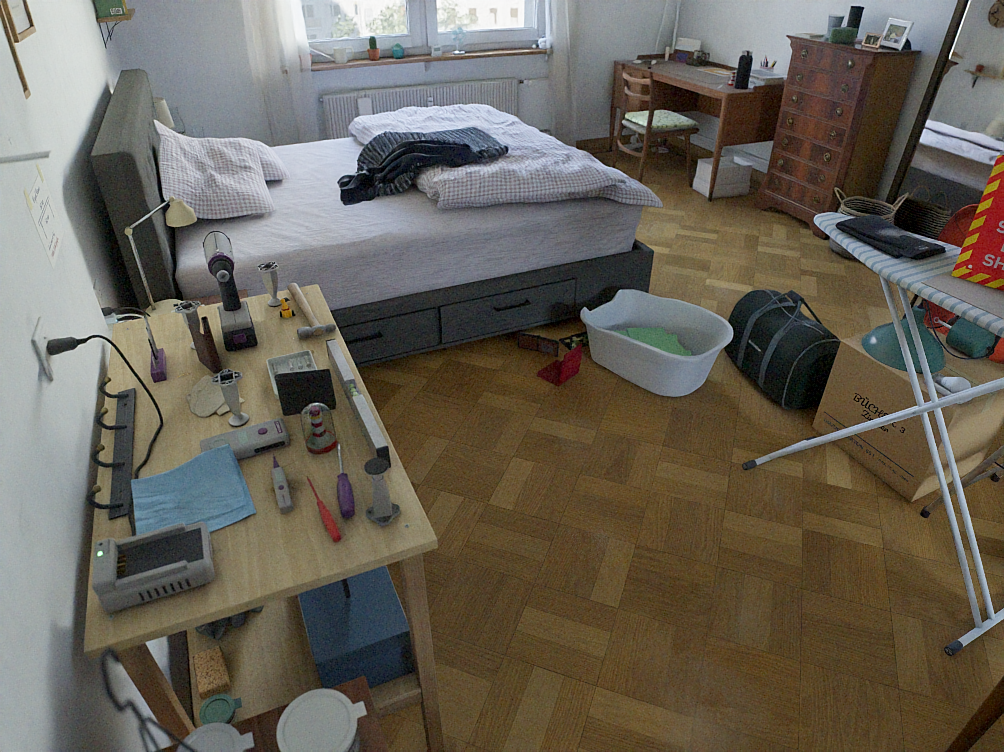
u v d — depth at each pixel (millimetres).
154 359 1393
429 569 1952
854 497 2192
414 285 2698
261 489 1139
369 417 1229
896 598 1849
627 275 3098
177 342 1545
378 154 3184
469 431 2490
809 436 2463
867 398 2239
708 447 2413
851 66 3576
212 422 1293
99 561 920
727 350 2872
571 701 1610
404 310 2691
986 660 1673
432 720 1405
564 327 3135
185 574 936
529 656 1714
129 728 1036
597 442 2437
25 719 701
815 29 4201
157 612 926
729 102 4198
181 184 2601
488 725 1559
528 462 2346
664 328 2942
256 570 993
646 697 1616
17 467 874
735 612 1822
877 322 3190
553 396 2676
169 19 3962
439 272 2723
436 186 2715
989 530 2057
